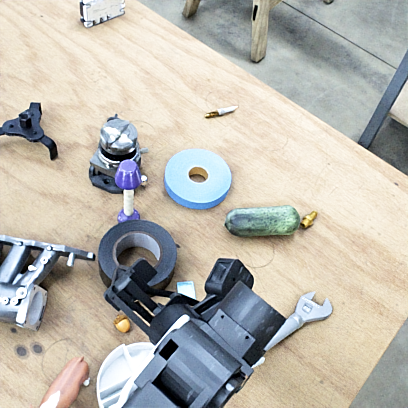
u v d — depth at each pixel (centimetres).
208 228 112.2
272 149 125.3
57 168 116.0
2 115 121.9
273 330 57.2
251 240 111.9
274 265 109.4
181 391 49.5
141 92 130.1
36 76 129.1
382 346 102.8
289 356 99.8
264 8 238.6
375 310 106.6
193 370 49.2
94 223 109.9
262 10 238.1
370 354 101.7
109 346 97.1
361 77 260.0
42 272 97.3
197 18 269.5
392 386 182.0
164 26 143.4
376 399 179.1
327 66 261.4
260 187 119.2
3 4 141.0
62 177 114.9
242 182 119.4
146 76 133.1
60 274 103.3
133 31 141.0
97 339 97.5
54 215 109.9
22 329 97.0
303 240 113.2
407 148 239.2
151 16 144.9
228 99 132.0
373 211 119.1
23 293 91.8
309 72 257.9
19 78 128.2
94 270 104.5
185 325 51.5
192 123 126.7
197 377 48.9
